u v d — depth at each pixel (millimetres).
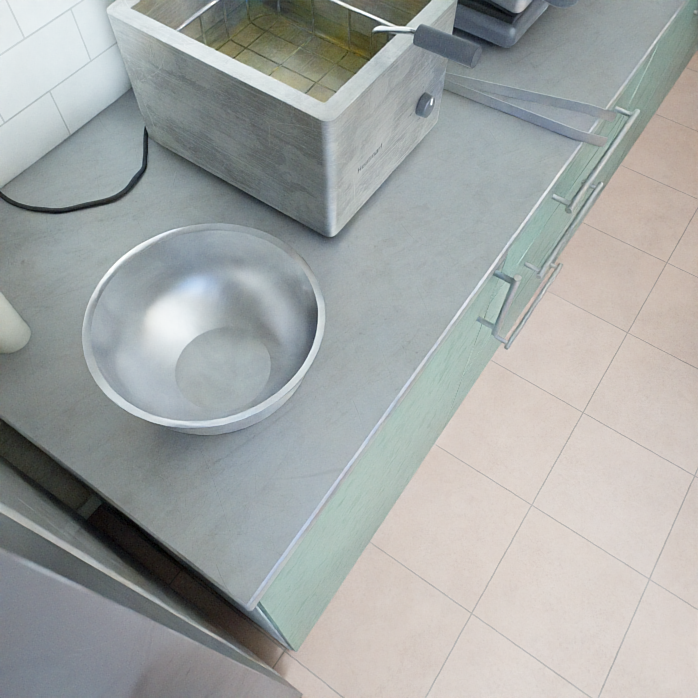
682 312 1855
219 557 633
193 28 841
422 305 782
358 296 787
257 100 691
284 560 642
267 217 848
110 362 655
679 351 1791
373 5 820
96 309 645
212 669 399
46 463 1296
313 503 660
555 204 1146
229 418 585
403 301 784
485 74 994
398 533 1535
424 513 1560
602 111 937
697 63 2400
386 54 704
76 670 213
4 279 795
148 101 825
